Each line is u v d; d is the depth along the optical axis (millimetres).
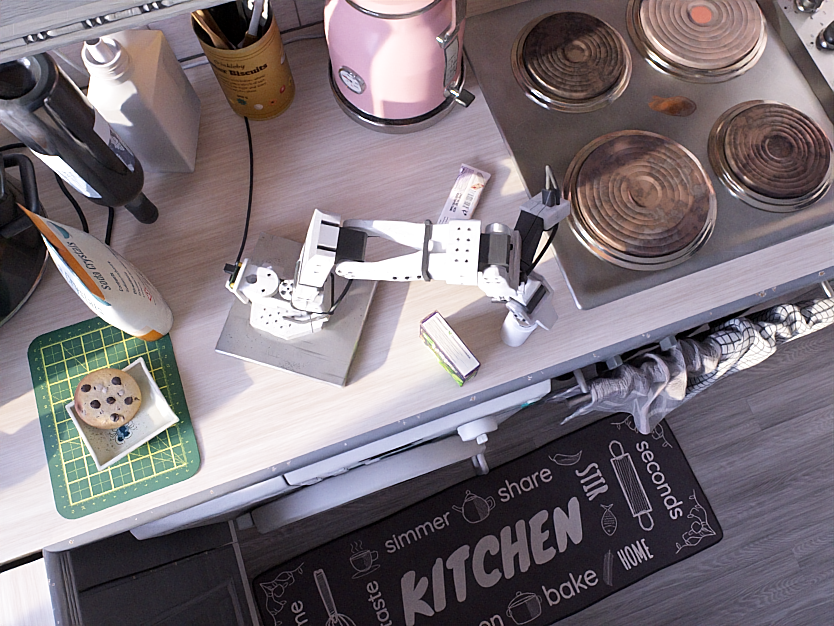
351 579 1554
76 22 419
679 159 857
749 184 854
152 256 830
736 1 934
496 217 854
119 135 760
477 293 823
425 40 741
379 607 1538
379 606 1538
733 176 862
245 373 788
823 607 1558
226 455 759
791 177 852
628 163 854
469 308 817
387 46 737
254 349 778
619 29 942
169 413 755
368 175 869
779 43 939
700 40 913
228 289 819
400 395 783
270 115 883
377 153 879
